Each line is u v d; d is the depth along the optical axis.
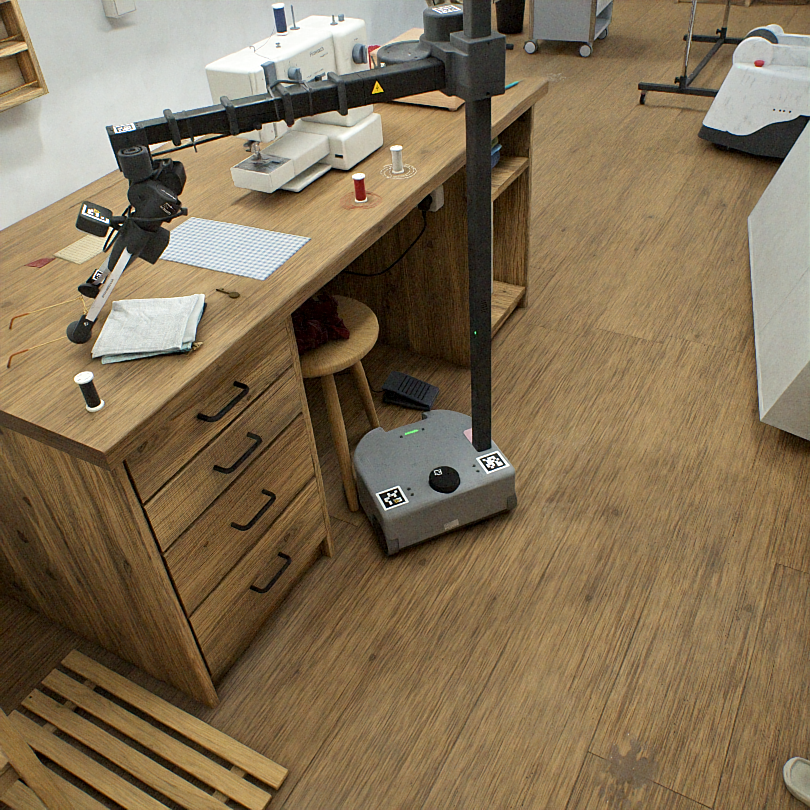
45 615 1.823
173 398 1.220
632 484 2.030
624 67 4.572
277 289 1.436
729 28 5.025
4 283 1.521
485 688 1.618
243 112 1.286
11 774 1.224
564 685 1.611
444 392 2.371
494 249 2.617
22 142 1.699
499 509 1.932
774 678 1.593
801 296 2.077
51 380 1.264
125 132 1.187
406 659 1.681
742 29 4.990
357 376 2.067
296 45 1.608
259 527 1.585
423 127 2.007
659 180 3.393
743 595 1.749
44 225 1.709
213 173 1.868
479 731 1.548
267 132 1.570
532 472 2.087
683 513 1.944
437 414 2.047
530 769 1.484
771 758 1.470
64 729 1.583
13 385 1.260
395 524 1.810
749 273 2.772
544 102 4.216
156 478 1.276
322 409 2.347
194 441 1.335
